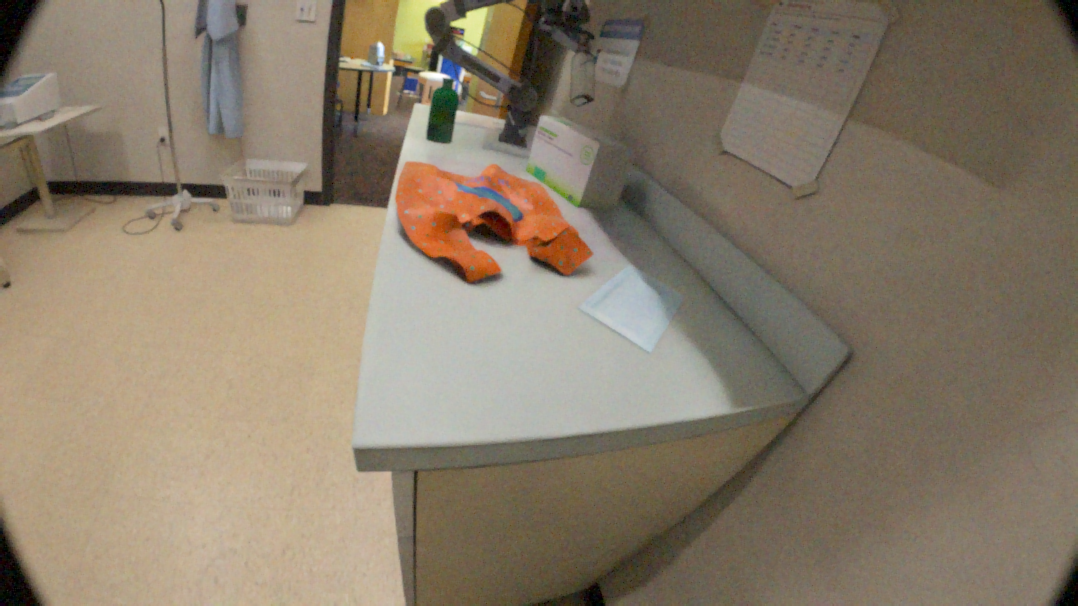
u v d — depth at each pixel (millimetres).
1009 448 198
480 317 355
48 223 1164
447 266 409
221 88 1496
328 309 1512
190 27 1302
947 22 234
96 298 1040
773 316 466
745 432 400
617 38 916
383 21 3887
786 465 442
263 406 1054
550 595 812
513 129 901
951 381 263
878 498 316
